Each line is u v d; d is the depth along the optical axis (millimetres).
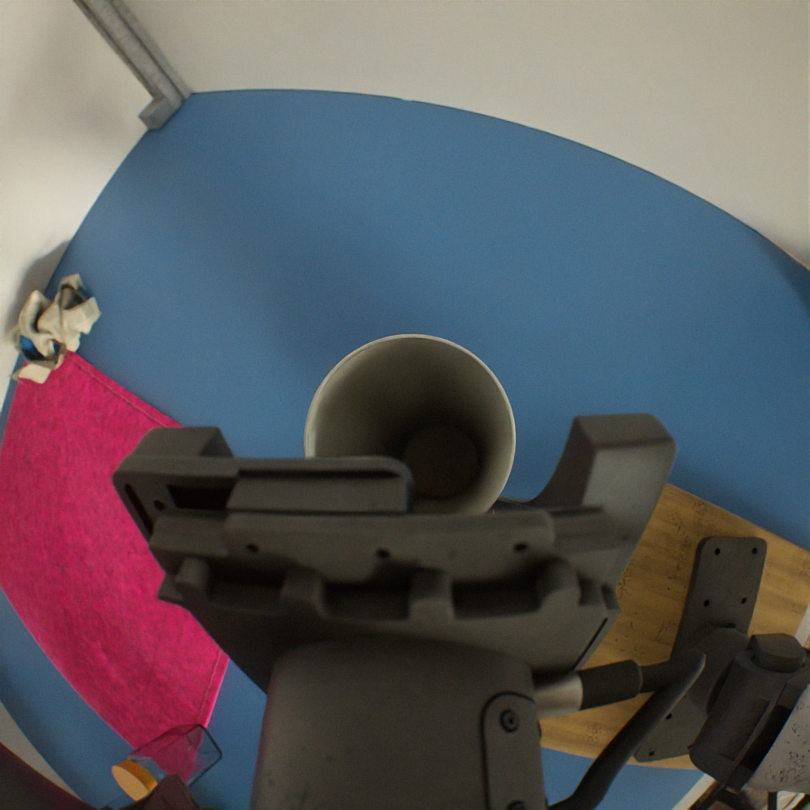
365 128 380
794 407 260
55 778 260
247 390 338
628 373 293
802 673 101
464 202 343
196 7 273
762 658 129
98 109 360
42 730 300
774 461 256
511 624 61
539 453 293
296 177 379
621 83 243
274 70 386
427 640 64
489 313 319
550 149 343
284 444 324
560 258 319
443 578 60
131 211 421
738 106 187
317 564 61
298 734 51
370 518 59
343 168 371
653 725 62
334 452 189
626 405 289
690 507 255
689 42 163
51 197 371
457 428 302
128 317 381
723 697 134
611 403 291
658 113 251
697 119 230
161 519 67
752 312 283
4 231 318
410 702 53
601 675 72
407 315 329
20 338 352
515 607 61
